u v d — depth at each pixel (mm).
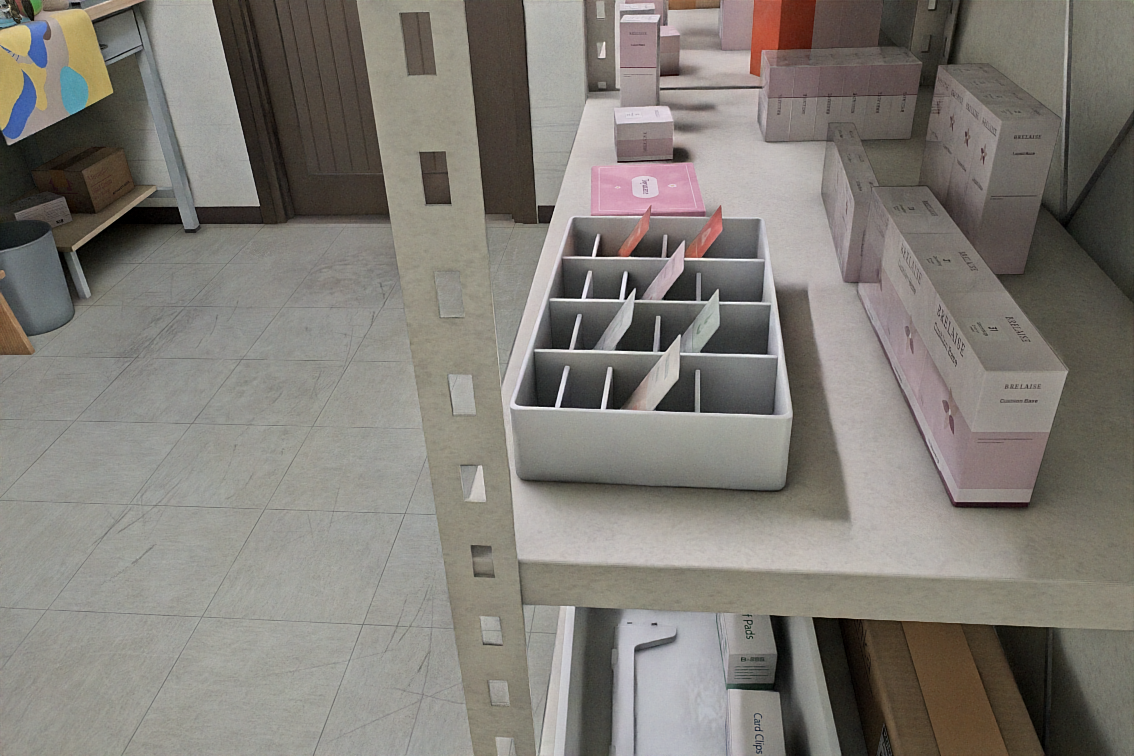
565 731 725
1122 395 561
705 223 702
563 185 916
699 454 489
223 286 2855
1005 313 483
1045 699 809
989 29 1013
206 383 2362
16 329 2489
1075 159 793
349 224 3248
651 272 656
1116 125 721
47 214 2830
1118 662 704
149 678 1549
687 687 872
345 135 3156
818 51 1013
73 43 2484
